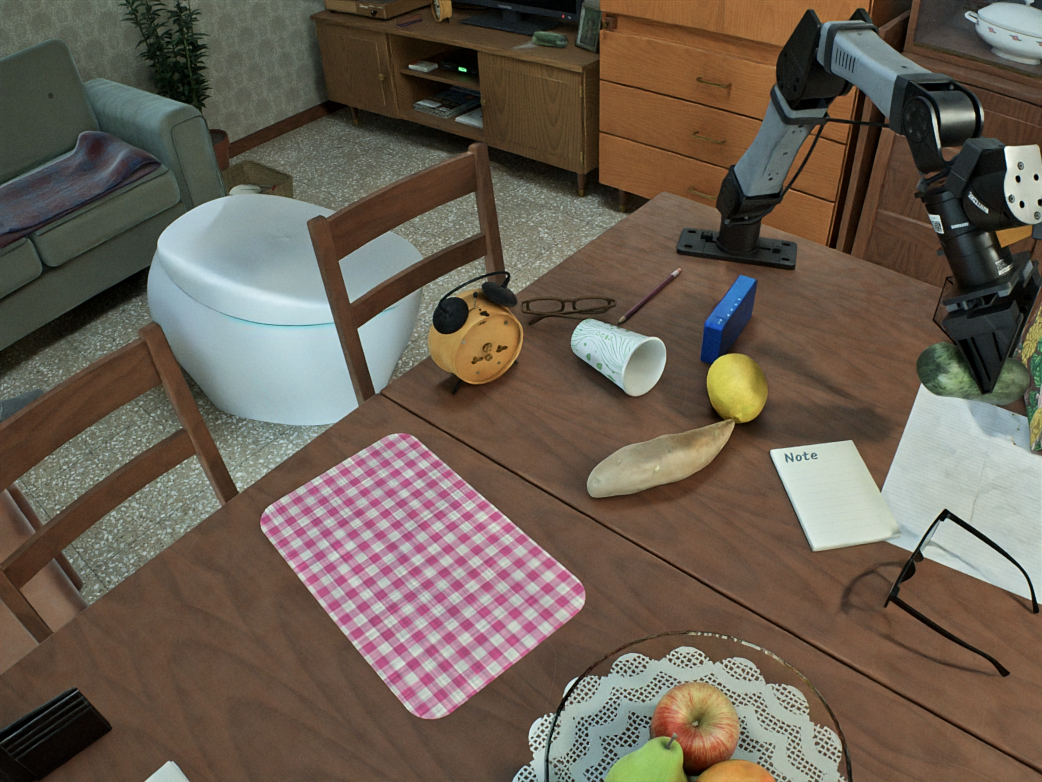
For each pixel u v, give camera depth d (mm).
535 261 2688
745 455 917
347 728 685
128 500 1938
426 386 1036
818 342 1070
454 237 2835
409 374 1056
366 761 661
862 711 669
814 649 722
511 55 2733
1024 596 742
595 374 1038
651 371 1018
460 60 3164
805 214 2344
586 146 2800
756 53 2172
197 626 769
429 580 804
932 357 748
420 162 3336
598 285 1194
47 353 2443
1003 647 702
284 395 2004
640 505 868
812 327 1096
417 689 712
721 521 845
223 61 3271
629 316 1126
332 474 922
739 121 2315
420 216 2968
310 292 1757
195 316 1827
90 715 654
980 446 905
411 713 695
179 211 2560
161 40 3000
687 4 2200
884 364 1029
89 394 984
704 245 1250
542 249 2745
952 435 922
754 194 1116
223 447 2072
